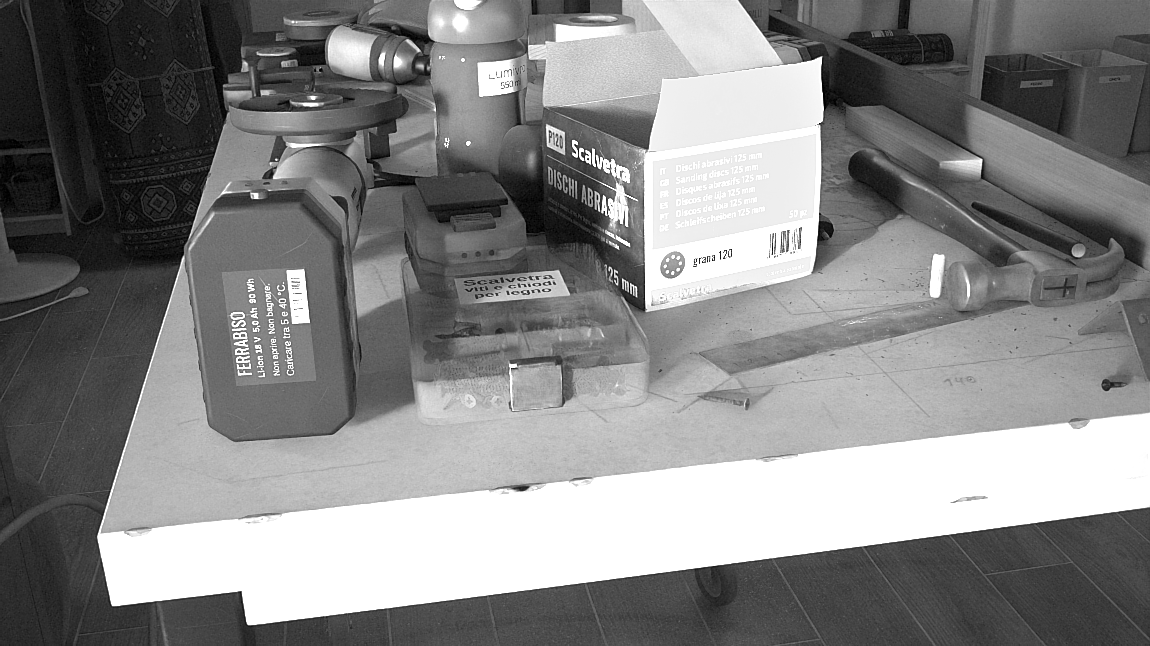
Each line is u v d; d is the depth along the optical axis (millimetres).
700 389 679
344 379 618
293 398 617
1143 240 837
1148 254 833
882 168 994
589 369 667
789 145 790
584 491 593
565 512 596
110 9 3510
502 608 2089
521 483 589
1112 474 652
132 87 3570
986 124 1031
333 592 589
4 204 4041
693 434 631
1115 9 4803
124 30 3531
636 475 595
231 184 631
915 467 625
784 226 810
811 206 816
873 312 776
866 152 1032
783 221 809
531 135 903
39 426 2751
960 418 641
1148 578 2123
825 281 828
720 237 788
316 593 588
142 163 3621
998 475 637
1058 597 2079
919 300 793
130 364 3056
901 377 688
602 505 598
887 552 2219
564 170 841
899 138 1099
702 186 768
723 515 614
